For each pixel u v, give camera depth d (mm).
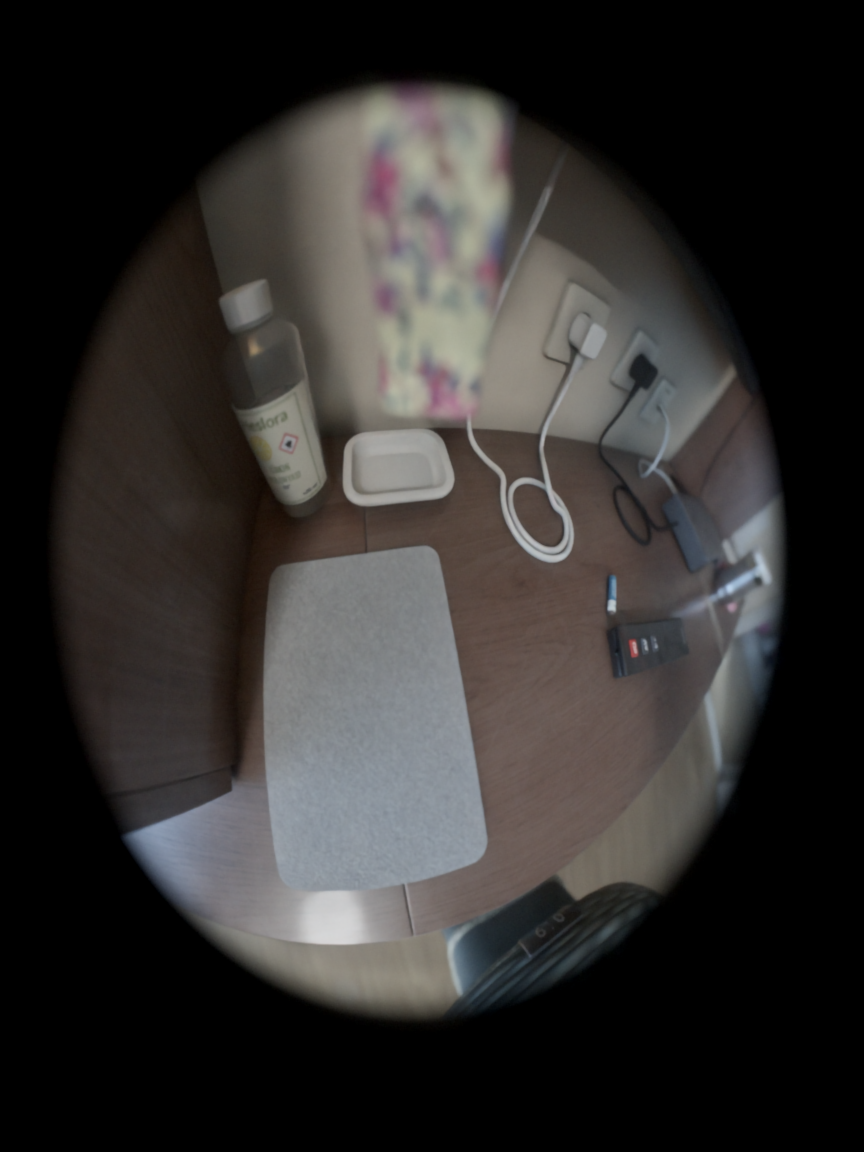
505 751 146
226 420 151
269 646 160
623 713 156
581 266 136
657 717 151
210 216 65
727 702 727
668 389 233
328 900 86
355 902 89
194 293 83
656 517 291
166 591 87
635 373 212
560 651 182
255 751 126
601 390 260
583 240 115
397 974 307
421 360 58
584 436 336
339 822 114
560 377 246
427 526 225
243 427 131
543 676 172
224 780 101
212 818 94
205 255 80
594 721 154
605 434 304
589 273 139
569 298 159
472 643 181
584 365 222
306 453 169
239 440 174
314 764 129
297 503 196
